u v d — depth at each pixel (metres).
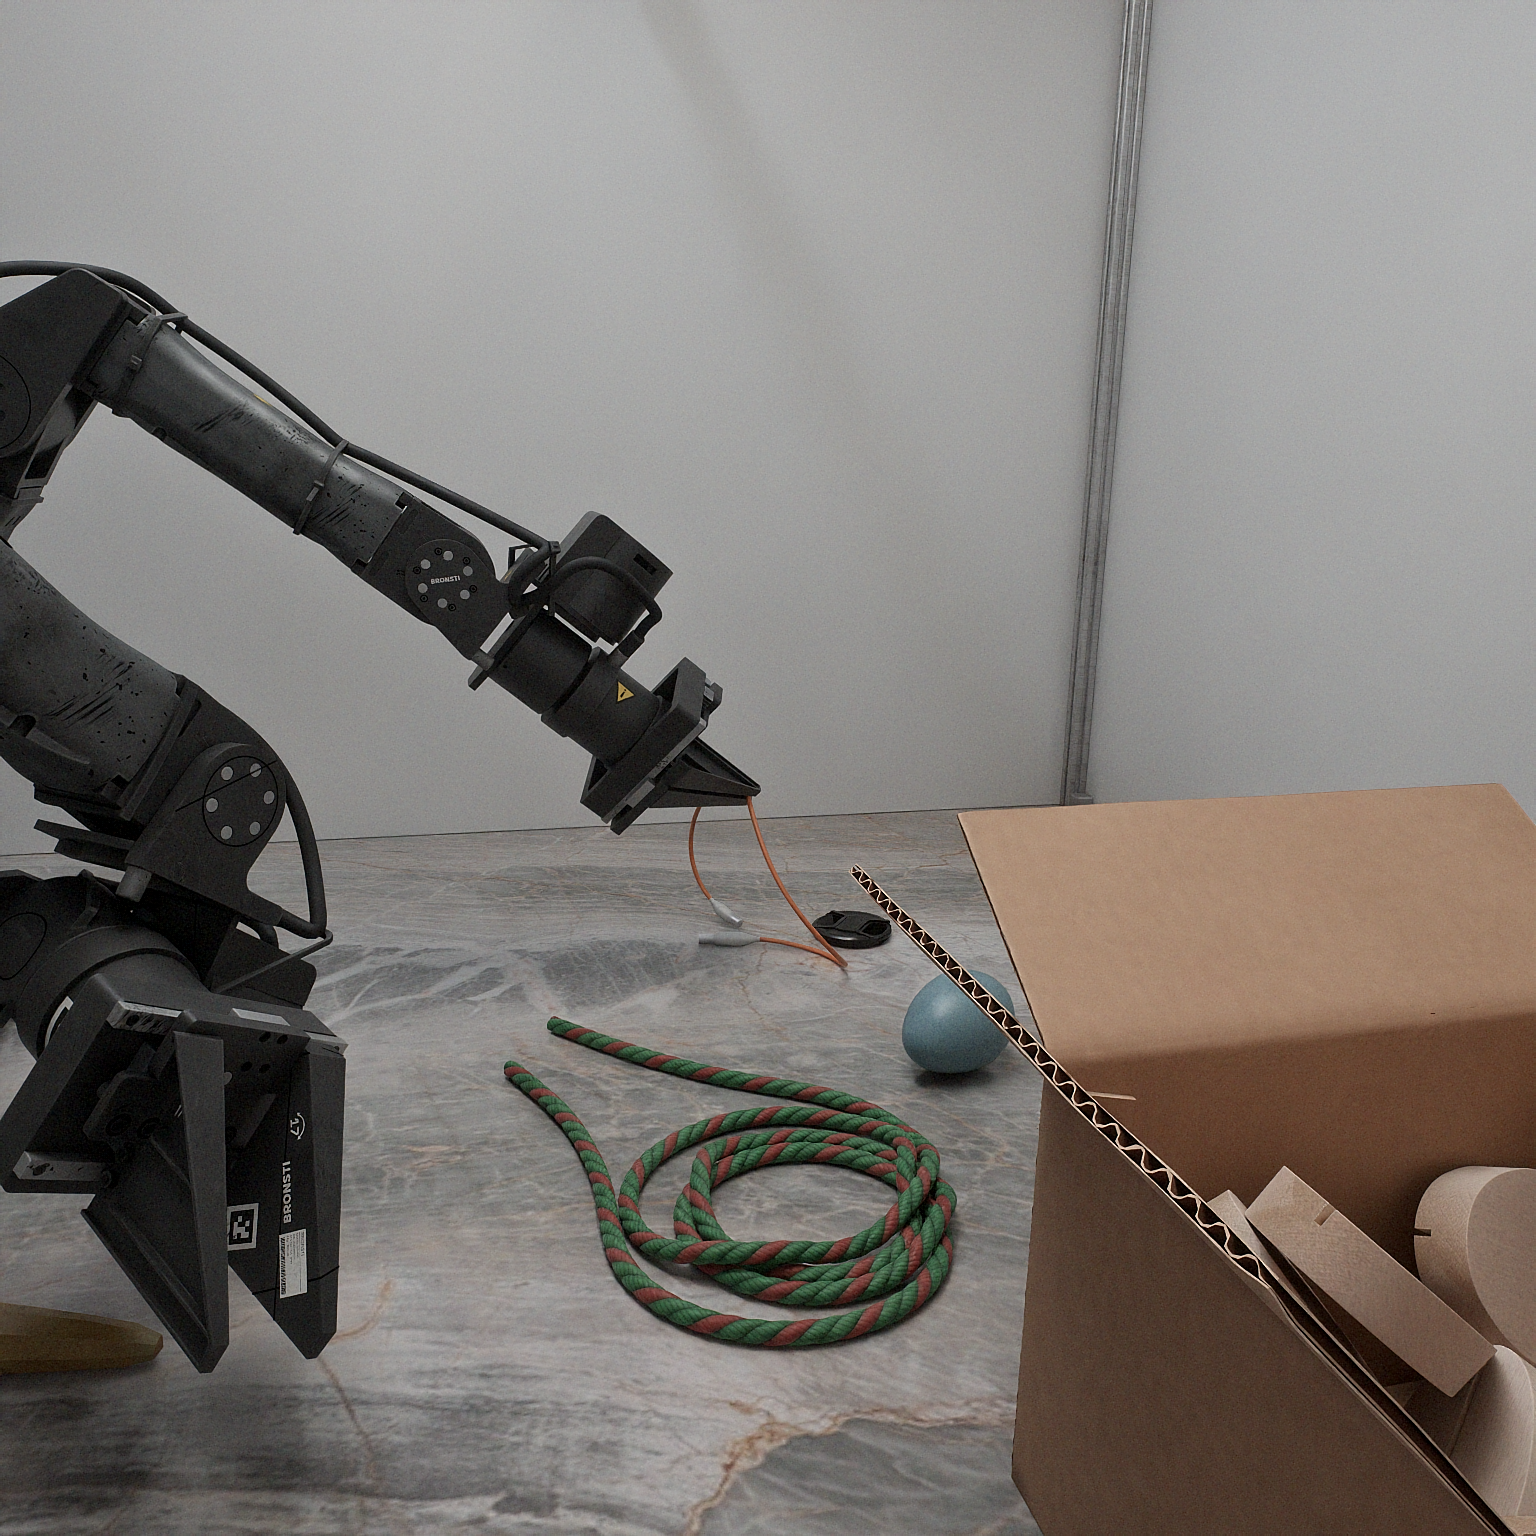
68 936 0.468
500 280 1.096
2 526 0.697
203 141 1.017
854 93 1.128
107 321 0.659
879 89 1.132
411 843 1.174
